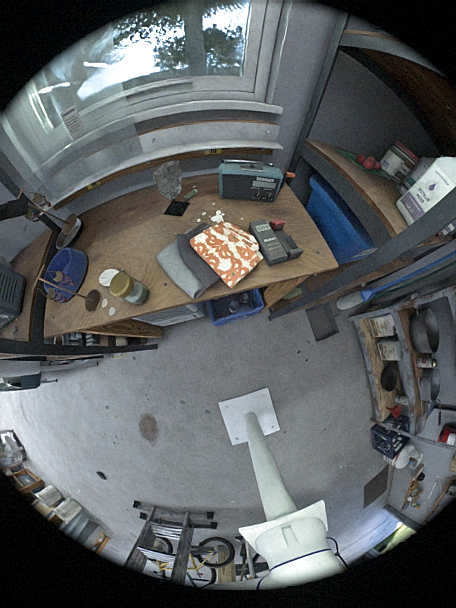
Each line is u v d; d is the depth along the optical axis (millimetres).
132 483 480
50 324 208
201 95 195
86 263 265
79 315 231
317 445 762
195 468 651
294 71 126
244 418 802
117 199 357
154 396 829
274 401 893
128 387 821
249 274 297
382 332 888
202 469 654
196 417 812
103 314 240
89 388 749
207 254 268
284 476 654
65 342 420
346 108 207
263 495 226
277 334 1061
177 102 197
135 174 326
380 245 220
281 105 229
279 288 628
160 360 924
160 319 756
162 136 238
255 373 955
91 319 233
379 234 215
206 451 720
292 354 1018
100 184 275
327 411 871
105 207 343
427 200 135
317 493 548
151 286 271
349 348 1058
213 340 1011
